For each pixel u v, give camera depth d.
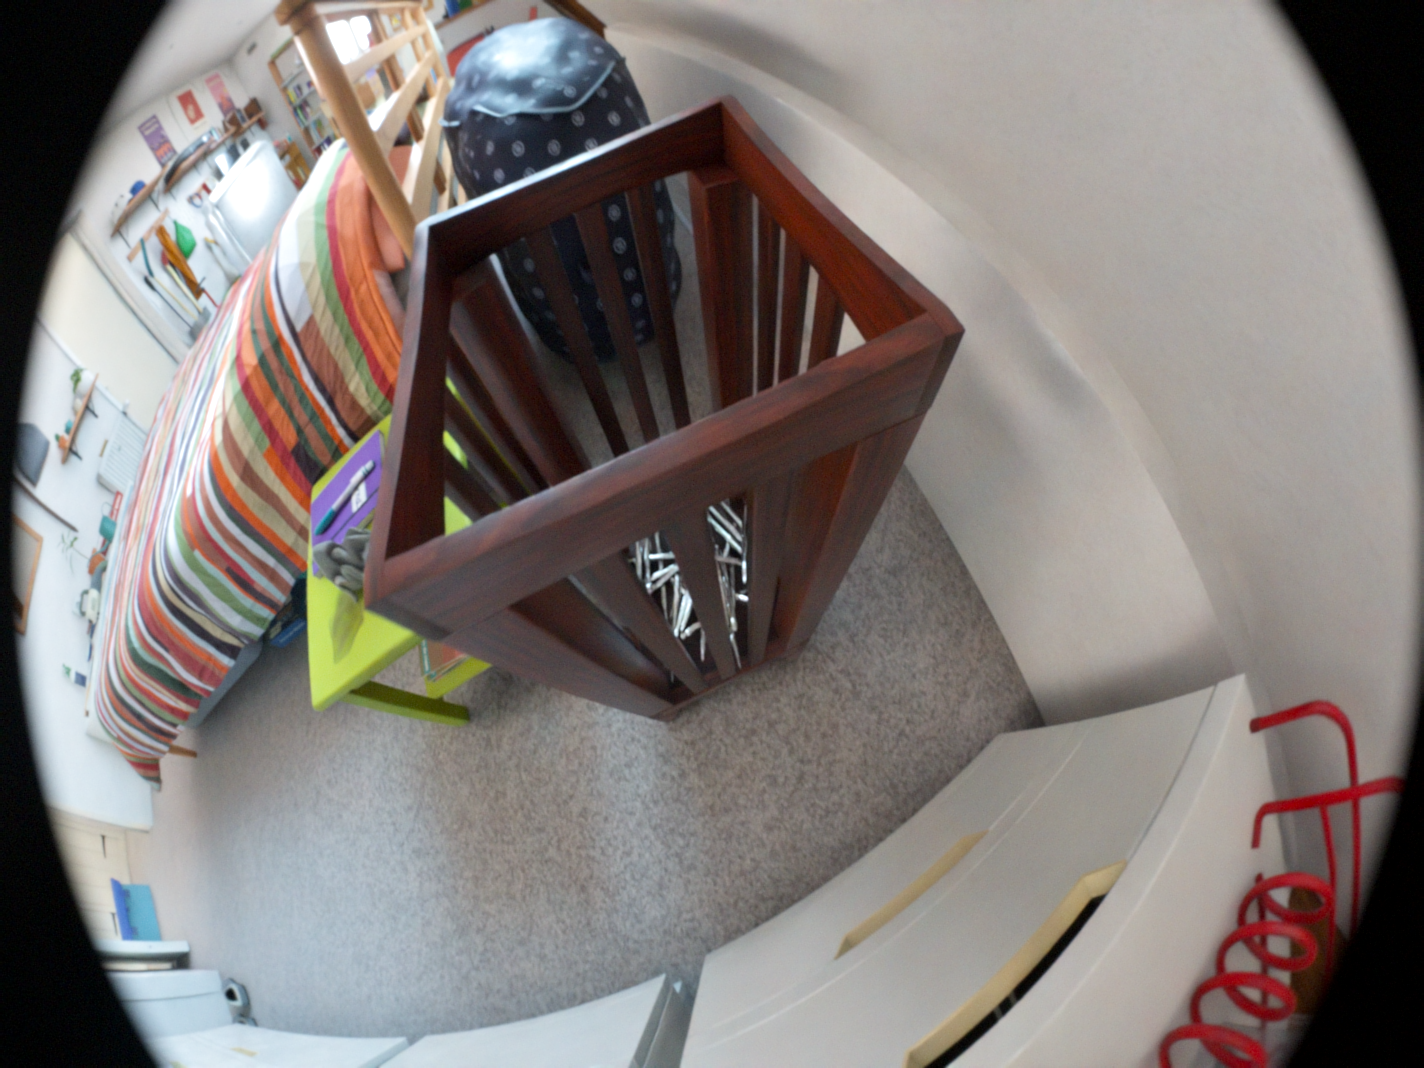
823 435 0.173
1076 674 0.541
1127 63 0.103
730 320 0.397
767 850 0.634
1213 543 0.290
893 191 0.543
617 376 0.993
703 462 0.153
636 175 0.274
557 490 0.147
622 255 0.648
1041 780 0.339
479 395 0.280
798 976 0.321
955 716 0.682
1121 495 0.378
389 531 0.138
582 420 0.955
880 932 0.315
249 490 0.429
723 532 0.663
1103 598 0.451
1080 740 0.332
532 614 0.200
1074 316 0.414
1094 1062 0.087
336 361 0.451
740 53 0.725
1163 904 0.113
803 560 0.359
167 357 1.161
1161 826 0.146
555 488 0.147
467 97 0.459
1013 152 0.306
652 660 0.619
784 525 0.240
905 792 0.647
